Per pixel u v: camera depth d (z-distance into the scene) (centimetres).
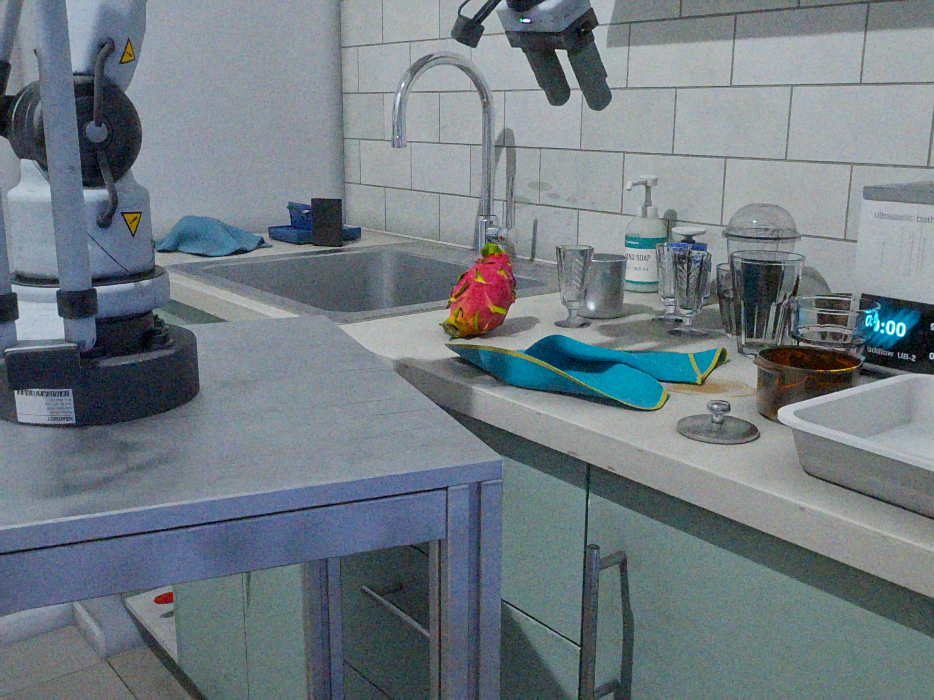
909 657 64.8
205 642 171.5
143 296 72.5
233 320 137.2
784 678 73.2
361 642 125.5
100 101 68.1
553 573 92.8
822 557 69.0
